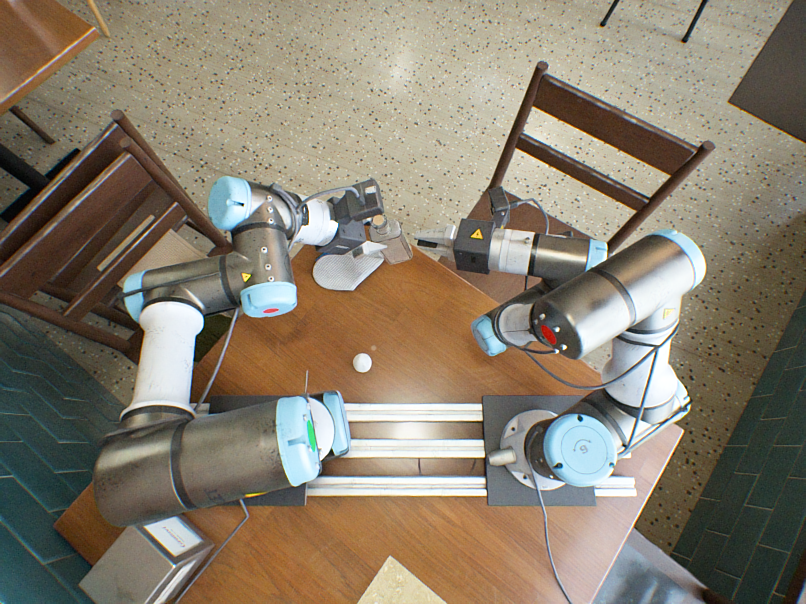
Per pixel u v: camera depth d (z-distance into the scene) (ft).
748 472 4.407
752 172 6.072
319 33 6.810
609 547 2.486
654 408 1.893
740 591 3.640
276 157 6.137
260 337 2.848
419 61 6.647
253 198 1.689
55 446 3.309
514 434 2.430
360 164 6.104
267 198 1.727
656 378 1.834
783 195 5.964
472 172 6.067
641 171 6.075
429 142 6.213
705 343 5.351
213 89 6.487
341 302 2.919
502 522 2.524
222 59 6.655
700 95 6.463
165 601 2.299
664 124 6.309
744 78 6.536
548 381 2.765
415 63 6.636
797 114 6.343
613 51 6.708
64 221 2.774
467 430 2.676
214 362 2.799
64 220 2.770
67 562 2.383
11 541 2.244
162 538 2.195
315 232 1.933
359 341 2.841
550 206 5.911
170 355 1.451
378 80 6.539
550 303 1.496
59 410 3.860
